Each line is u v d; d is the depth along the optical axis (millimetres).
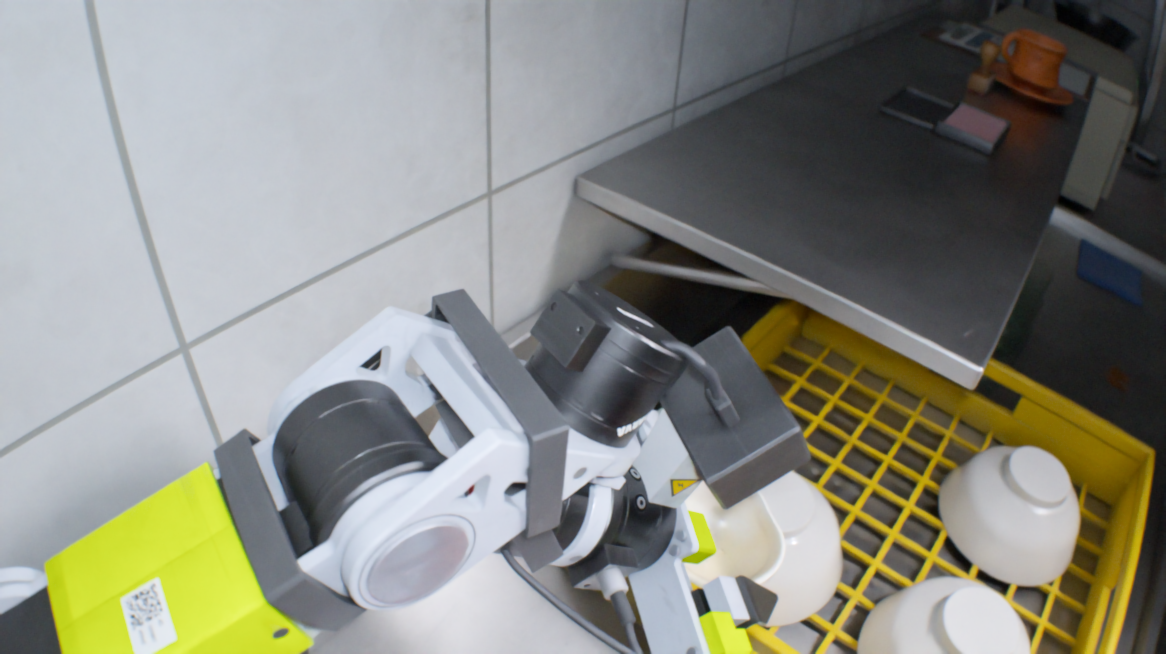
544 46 520
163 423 410
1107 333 1024
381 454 230
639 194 602
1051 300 1086
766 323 837
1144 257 1210
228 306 413
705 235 559
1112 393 910
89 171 311
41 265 310
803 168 661
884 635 586
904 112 796
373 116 433
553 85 548
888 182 652
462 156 509
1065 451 769
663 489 330
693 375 330
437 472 220
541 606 656
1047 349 983
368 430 238
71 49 276
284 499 270
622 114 636
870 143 721
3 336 307
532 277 645
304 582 209
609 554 313
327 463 231
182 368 405
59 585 217
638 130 668
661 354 273
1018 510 660
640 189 609
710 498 437
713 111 755
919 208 616
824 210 600
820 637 634
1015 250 572
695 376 329
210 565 217
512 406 237
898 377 899
